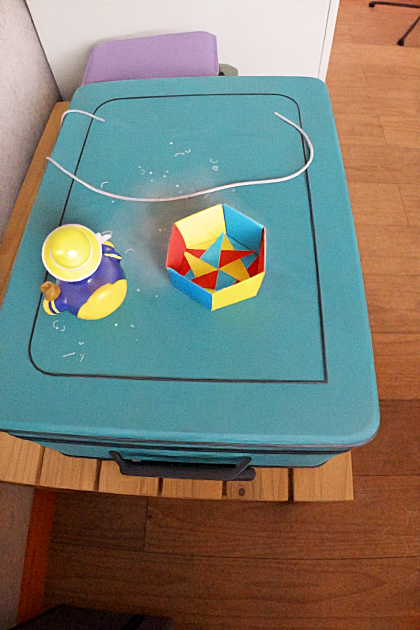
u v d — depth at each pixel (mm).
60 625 639
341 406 325
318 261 387
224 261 390
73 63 836
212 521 902
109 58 675
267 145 460
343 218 408
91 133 489
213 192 432
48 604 830
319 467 506
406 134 1432
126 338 363
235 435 321
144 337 362
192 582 844
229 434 322
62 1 708
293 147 456
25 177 771
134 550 880
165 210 424
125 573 858
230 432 322
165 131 480
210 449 362
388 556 840
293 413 326
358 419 320
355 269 381
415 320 1095
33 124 831
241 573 848
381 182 1326
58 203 439
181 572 855
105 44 698
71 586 848
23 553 799
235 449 358
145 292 382
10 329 374
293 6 710
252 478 474
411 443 950
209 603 822
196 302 375
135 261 398
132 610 822
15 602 747
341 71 1629
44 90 865
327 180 431
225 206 375
